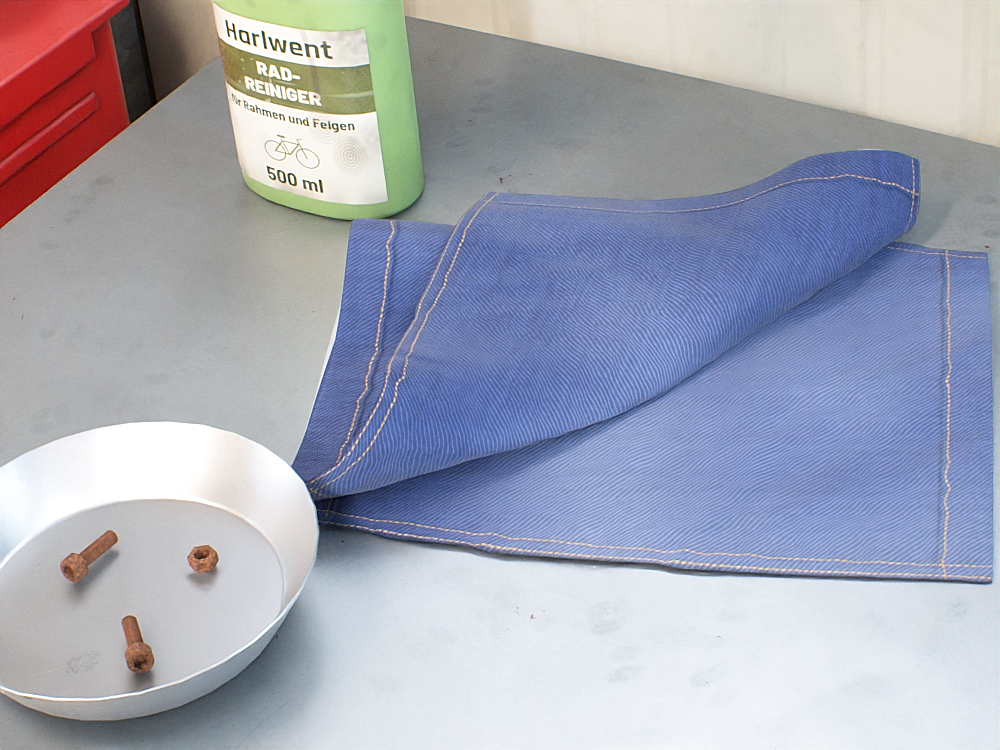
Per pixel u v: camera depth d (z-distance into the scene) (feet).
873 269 3.073
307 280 3.183
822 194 3.050
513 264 3.043
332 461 2.813
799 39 4.115
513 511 2.722
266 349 3.056
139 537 2.705
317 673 2.537
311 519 2.593
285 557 2.641
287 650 2.571
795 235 2.992
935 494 2.684
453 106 3.548
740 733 2.408
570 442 2.820
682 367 2.884
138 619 2.585
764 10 4.121
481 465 2.797
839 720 2.410
